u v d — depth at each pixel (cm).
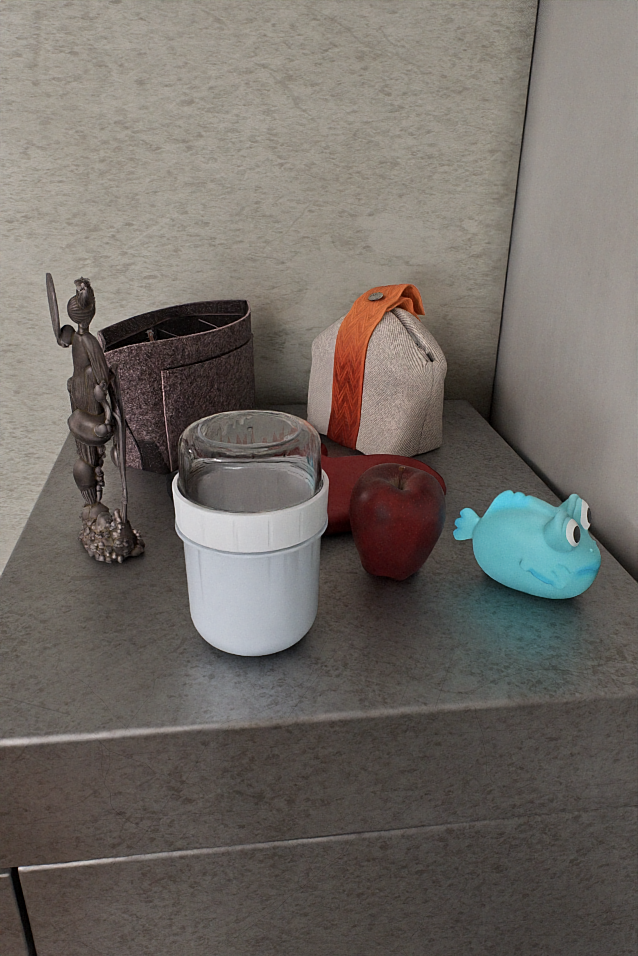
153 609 57.5
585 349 80.2
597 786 53.1
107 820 48.5
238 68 86.5
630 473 72.2
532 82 90.7
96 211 91.0
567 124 82.2
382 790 50.6
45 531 68.3
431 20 87.0
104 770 46.7
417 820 52.3
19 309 94.7
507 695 49.3
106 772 46.8
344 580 61.6
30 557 64.2
